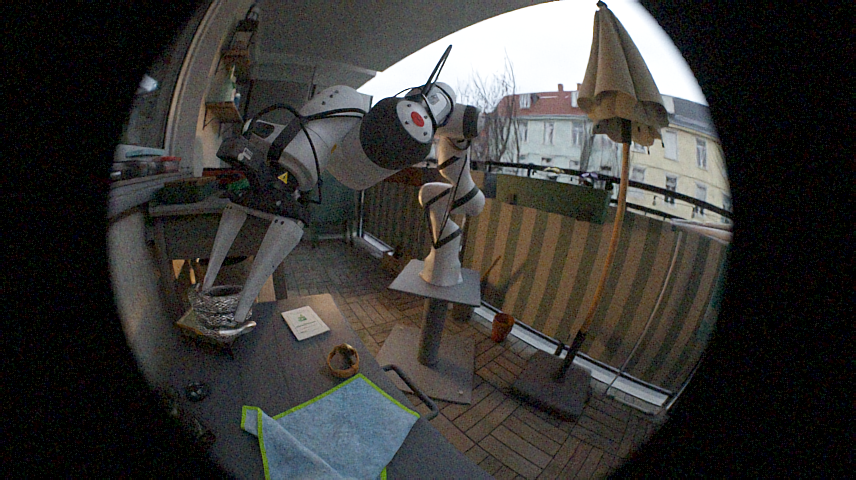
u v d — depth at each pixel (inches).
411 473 6.68
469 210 32.72
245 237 19.49
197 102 22.33
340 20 55.92
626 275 29.69
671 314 20.19
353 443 7.89
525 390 30.56
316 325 17.96
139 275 8.87
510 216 51.64
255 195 9.10
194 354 9.35
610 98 20.67
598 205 29.10
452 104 16.19
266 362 12.24
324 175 98.11
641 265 27.17
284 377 11.53
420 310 60.48
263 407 8.50
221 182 26.23
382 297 64.93
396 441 8.45
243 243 19.45
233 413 6.92
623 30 14.70
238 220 9.42
